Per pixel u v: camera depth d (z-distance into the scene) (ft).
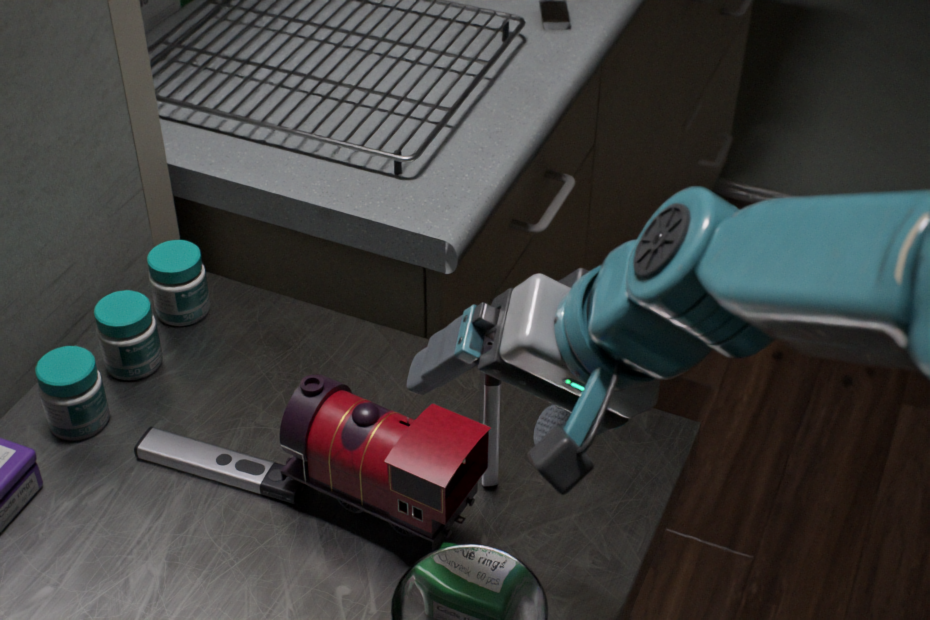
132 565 3.079
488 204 4.017
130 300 3.498
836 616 6.407
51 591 3.019
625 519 3.206
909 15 11.127
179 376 3.571
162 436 3.338
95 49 3.532
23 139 3.356
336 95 4.441
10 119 3.289
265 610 2.987
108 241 3.834
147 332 3.491
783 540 6.765
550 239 5.085
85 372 3.284
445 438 2.968
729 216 2.006
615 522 3.198
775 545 6.739
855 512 6.915
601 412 2.202
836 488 7.042
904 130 9.751
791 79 10.294
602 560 3.109
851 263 1.655
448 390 3.543
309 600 3.010
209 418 3.450
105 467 3.314
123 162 3.796
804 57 10.560
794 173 9.303
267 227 4.184
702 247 2.019
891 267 1.560
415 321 4.168
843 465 7.171
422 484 2.918
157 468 3.313
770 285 1.797
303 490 3.253
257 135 4.247
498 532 3.170
